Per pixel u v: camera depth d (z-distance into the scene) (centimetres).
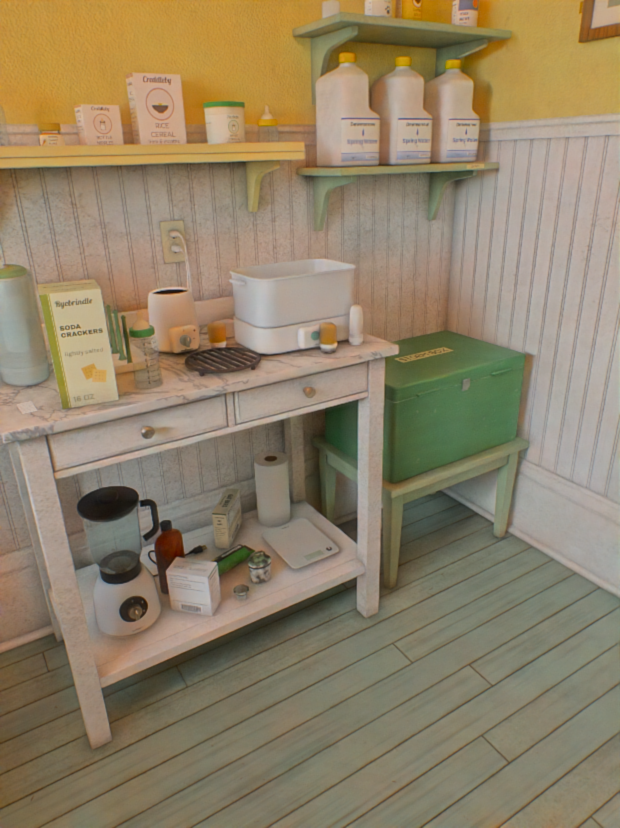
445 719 154.3
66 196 152.2
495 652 174.4
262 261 186.8
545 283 195.0
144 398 124.8
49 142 134.7
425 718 154.6
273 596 169.1
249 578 176.6
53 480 121.1
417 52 191.5
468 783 138.5
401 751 146.3
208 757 146.1
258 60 166.2
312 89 176.4
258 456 198.1
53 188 150.0
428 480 188.1
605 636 179.1
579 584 200.7
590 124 169.3
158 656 150.9
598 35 160.8
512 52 186.0
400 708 157.6
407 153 179.4
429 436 186.9
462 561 213.6
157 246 168.3
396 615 189.4
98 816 133.6
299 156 160.5
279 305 145.0
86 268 160.3
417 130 178.5
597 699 159.1
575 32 168.0
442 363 191.8
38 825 132.1
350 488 236.3
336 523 236.2
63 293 112.6
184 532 201.8
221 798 136.7
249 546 191.2
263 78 168.5
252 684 166.1
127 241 163.6
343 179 173.7
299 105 176.6
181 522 199.8
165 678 168.7
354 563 181.9
